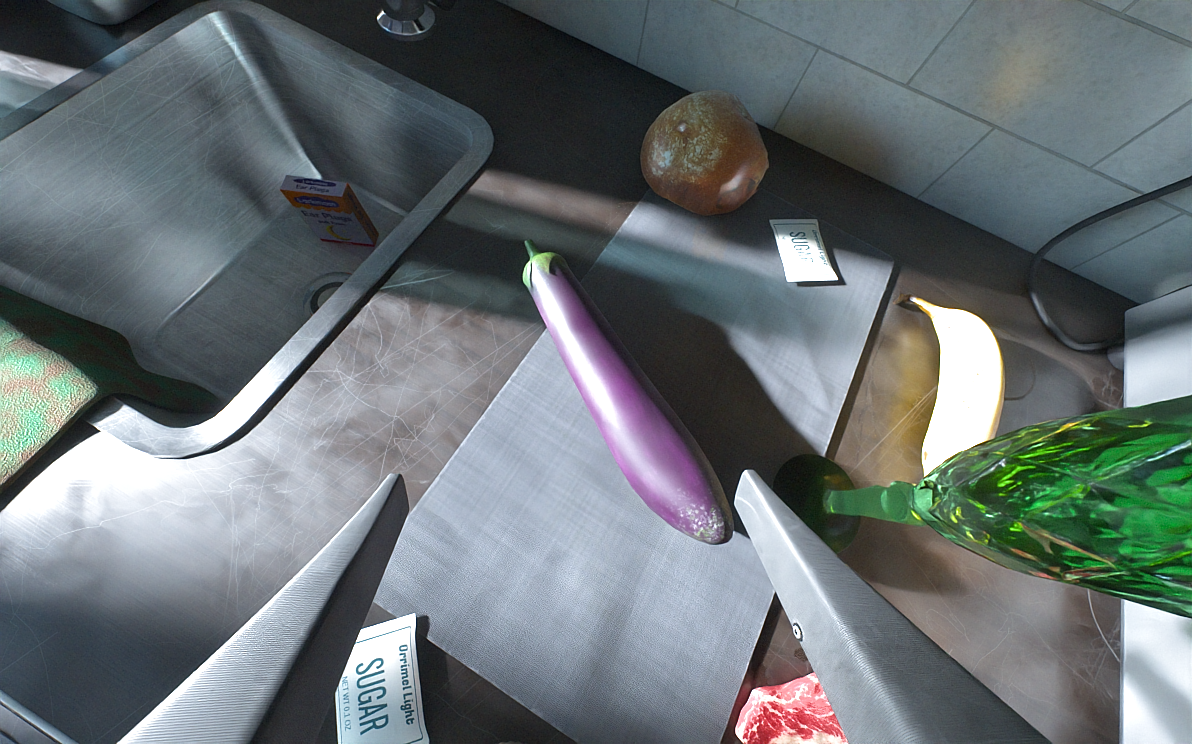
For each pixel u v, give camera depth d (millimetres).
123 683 205
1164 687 224
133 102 354
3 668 202
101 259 383
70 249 361
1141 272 350
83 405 241
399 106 379
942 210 385
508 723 216
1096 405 327
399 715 208
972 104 313
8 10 347
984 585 268
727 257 335
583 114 378
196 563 226
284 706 70
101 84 333
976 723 72
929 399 312
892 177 382
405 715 208
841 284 338
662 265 325
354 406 264
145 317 437
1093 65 268
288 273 491
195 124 398
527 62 394
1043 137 309
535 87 384
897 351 324
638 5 364
